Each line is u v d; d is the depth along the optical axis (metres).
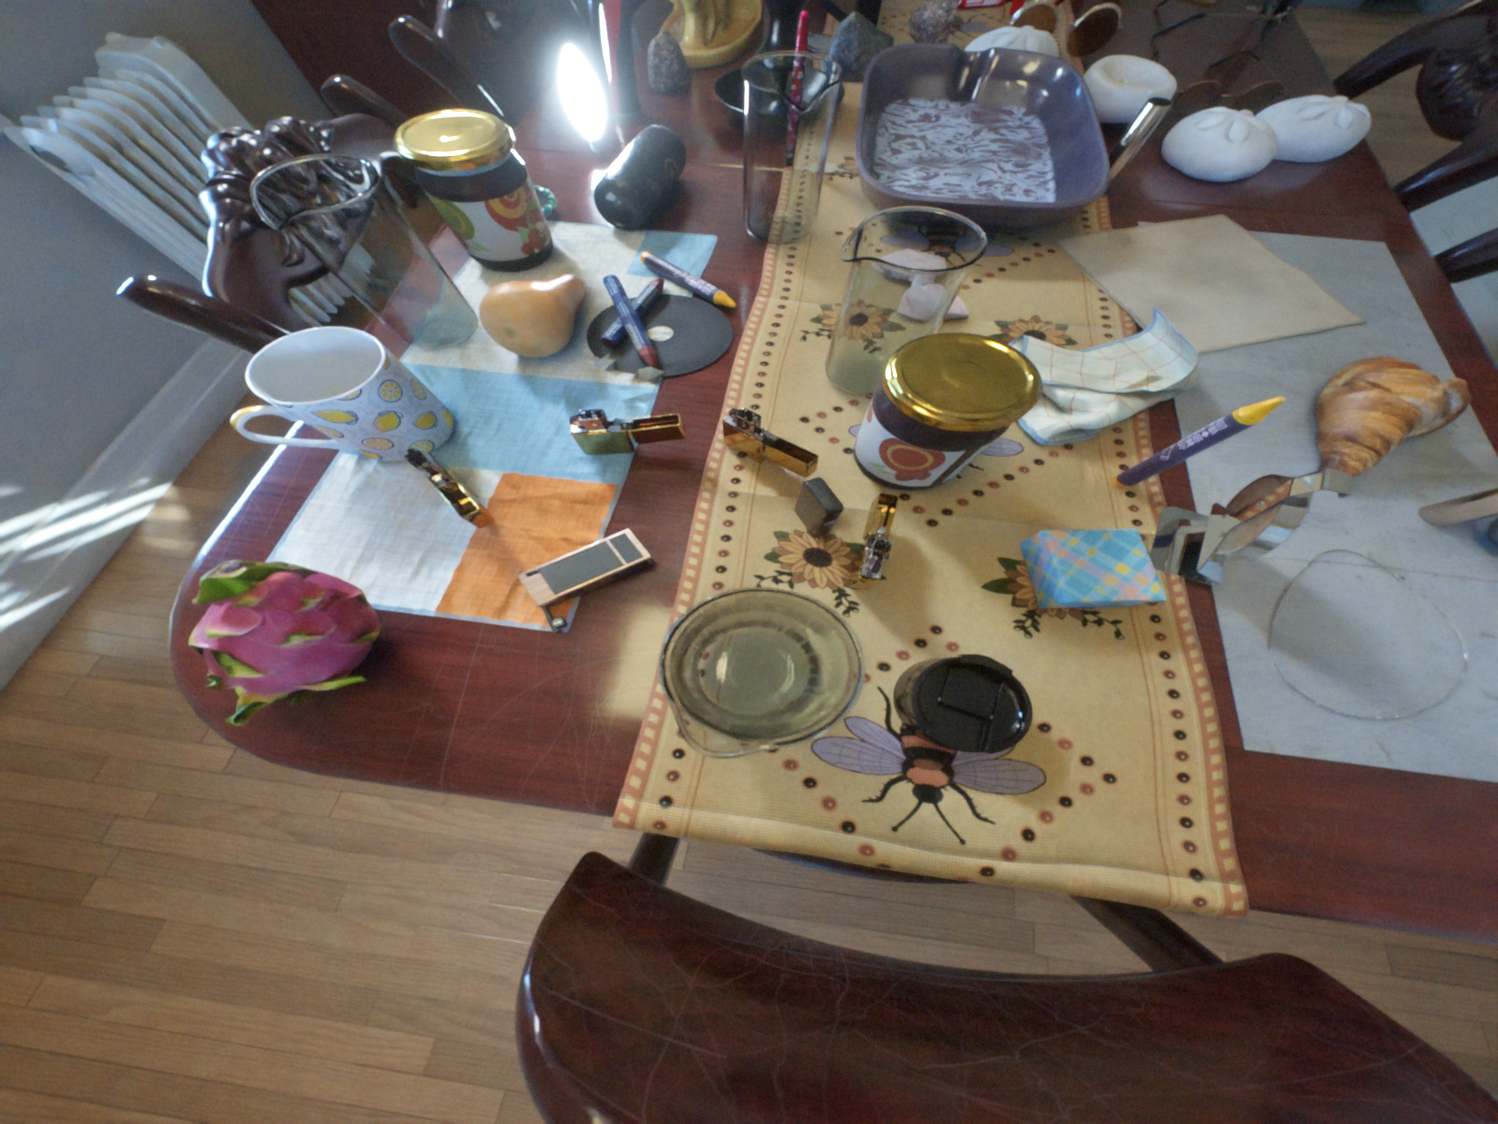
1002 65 0.553
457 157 0.354
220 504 1.188
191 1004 0.799
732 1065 0.181
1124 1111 0.186
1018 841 0.264
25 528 1.006
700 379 0.407
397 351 0.418
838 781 0.280
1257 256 0.475
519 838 0.900
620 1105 0.160
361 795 0.927
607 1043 0.177
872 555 0.302
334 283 1.327
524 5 0.622
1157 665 0.309
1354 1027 0.217
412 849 0.892
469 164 0.359
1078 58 0.639
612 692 0.301
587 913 0.231
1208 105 0.597
